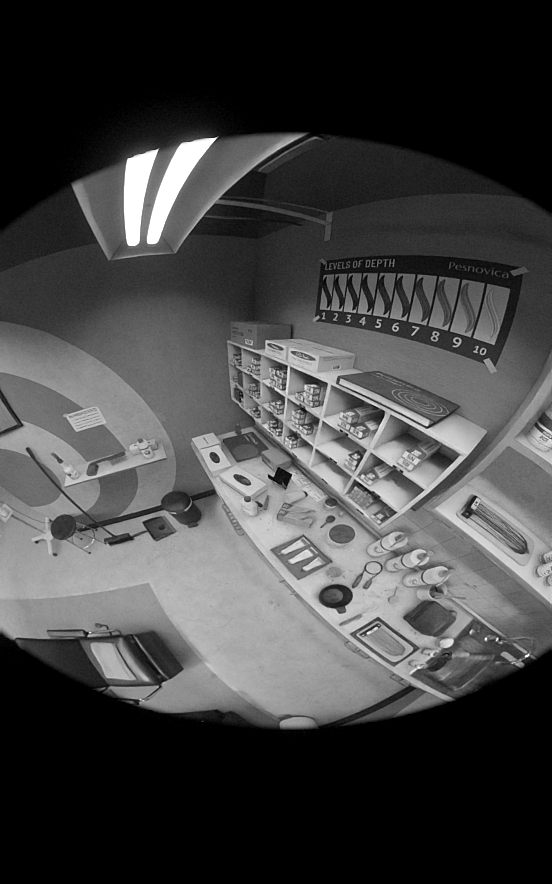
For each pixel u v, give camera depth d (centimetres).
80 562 104.6
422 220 20.1
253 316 104.2
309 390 65.2
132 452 114.1
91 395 85.4
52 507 102.9
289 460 121.2
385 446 53.7
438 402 43.1
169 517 170.2
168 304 76.9
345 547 83.1
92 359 74.4
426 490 41.6
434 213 16.1
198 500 191.9
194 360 106.6
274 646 73.1
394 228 27.1
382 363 58.1
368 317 53.3
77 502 116.4
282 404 87.1
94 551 119.8
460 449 32.4
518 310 21.1
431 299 35.7
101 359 77.3
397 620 46.8
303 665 56.0
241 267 78.0
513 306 21.4
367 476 58.6
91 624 53.2
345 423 58.0
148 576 114.2
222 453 126.8
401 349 50.7
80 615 56.6
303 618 97.3
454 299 31.3
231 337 97.2
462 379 40.4
